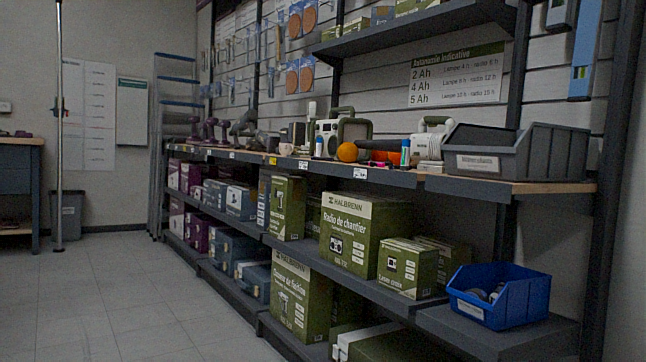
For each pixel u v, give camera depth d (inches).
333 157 65.71
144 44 160.02
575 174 44.24
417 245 50.64
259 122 116.71
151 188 161.48
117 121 155.40
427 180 43.91
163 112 161.67
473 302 42.41
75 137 150.72
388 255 51.56
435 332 43.33
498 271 49.39
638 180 43.37
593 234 44.41
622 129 43.18
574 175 44.14
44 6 142.62
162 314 88.93
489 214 57.40
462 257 51.96
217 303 96.30
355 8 80.24
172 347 75.37
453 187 41.11
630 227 43.93
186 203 131.46
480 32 57.11
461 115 59.56
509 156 37.92
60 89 126.74
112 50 154.47
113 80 155.36
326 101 88.48
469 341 39.88
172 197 142.46
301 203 74.57
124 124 156.76
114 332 80.02
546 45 49.69
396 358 56.27
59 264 118.71
